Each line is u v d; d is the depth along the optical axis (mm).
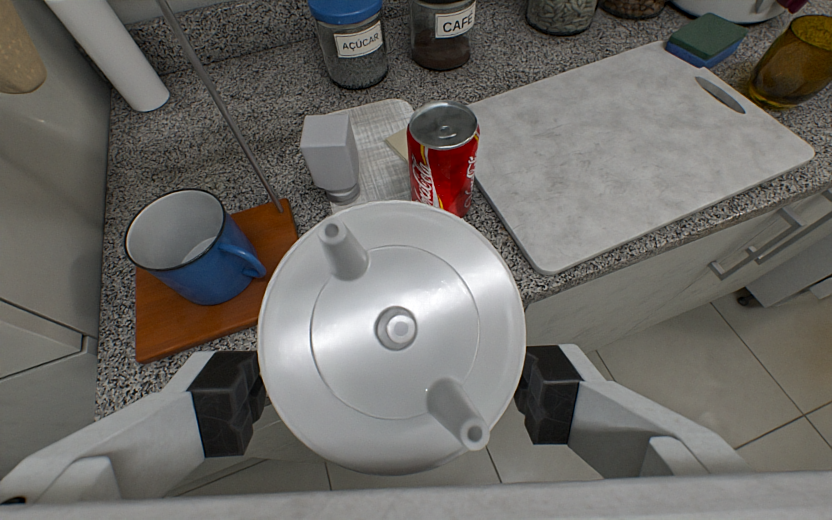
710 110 488
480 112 503
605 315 728
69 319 355
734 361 1195
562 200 426
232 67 591
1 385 356
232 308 373
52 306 341
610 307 682
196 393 79
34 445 483
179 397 76
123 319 387
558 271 388
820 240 983
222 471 1098
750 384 1159
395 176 465
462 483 1060
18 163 358
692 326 1255
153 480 74
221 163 490
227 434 83
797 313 1263
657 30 597
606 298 611
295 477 1082
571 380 84
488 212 436
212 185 472
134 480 70
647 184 433
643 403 76
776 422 1106
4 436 437
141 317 372
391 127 508
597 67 539
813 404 1126
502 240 416
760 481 51
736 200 431
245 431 86
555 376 85
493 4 651
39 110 410
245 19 565
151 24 531
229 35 575
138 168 491
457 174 352
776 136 461
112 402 347
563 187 435
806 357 1193
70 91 477
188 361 87
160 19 537
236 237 352
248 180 474
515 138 477
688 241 431
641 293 680
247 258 325
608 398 78
